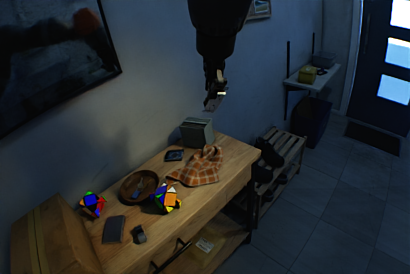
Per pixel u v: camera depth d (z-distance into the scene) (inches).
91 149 24.13
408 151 56.36
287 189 58.22
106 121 24.37
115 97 24.07
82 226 20.92
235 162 27.23
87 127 22.77
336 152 65.95
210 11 9.83
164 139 32.51
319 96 87.82
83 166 24.02
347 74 70.70
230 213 55.57
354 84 71.55
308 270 37.76
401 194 44.41
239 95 42.64
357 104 74.87
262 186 42.73
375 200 46.38
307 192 55.60
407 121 58.56
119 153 27.44
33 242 14.29
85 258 14.90
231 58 36.57
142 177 27.57
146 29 23.21
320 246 41.56
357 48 61.82
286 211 52.21
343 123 78.87
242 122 47.35
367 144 65.00
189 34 28.07
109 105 23.89
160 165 29.40
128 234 20.58
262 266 41.48
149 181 26.59
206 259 38.48
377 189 48.99
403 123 60.43
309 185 57.46
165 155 30.37
